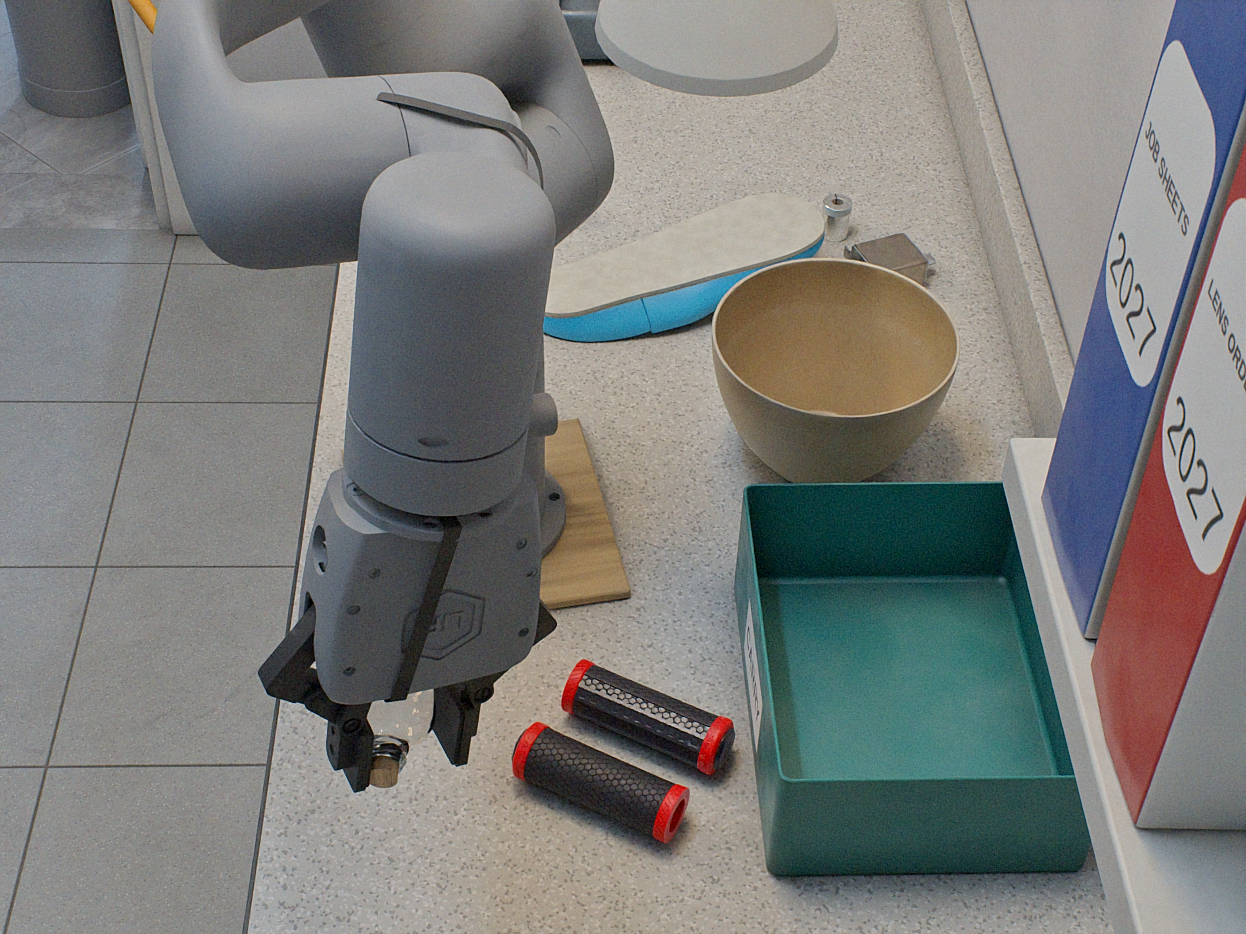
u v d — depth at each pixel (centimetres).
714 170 170.7
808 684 126.9
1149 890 57.2
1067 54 144.4
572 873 116.1
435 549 77.8
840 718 124.8
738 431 138.0
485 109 75.5
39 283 293.0
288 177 72.3
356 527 76.4
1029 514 68.8
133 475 262.9
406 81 75.9
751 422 133.6
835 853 114.5
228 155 72.0
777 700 125.8
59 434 268.6
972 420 147.0
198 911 212.7
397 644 80.3
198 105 73.0
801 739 123.5
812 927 113.7
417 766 121.7
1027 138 156.4
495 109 75.8
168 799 223.6
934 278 159.9
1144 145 57.0
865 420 129.5
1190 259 52.9
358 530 76.3
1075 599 64.8
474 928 113.2
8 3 315.5
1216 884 57.4
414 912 113.9
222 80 72.9
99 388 275.8
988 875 116.7
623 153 172.3
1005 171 159.3
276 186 72.2
